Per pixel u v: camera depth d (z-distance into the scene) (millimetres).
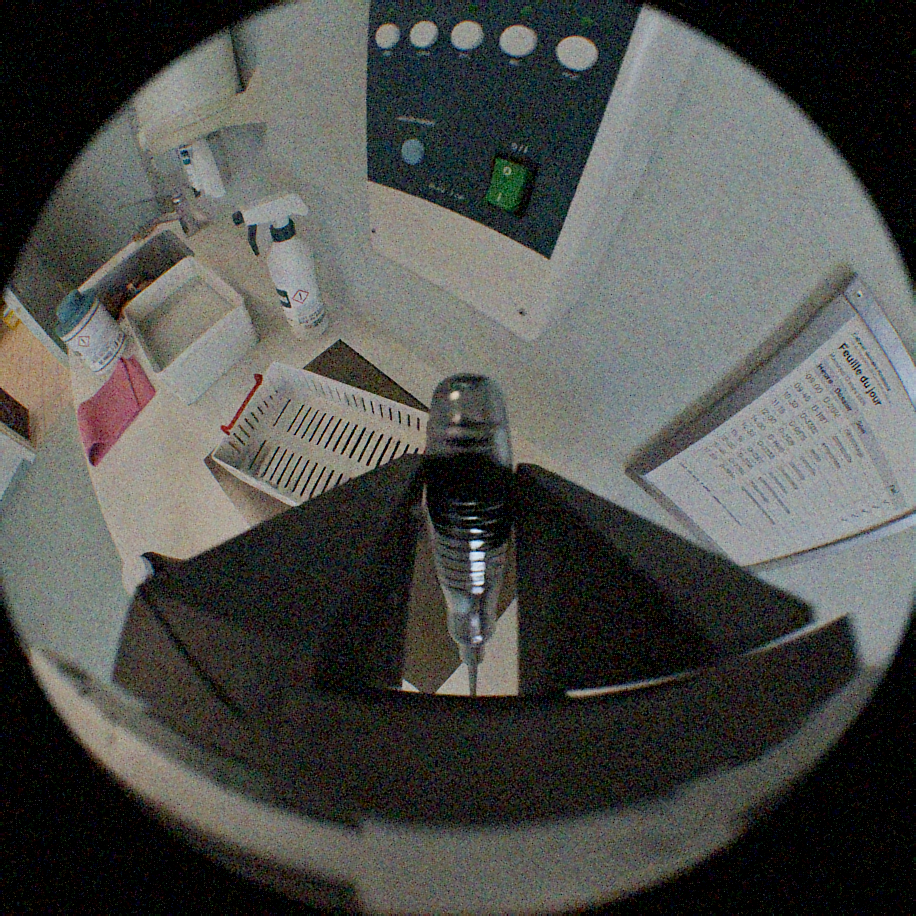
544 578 70
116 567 959
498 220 157
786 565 247
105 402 400
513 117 102
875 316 77
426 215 184
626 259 206
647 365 262
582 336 291
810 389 149
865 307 81
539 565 75
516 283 185
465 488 92
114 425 386
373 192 191
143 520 352
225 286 429
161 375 349
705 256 160
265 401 421
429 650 352
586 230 140
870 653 162
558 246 149
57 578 806
